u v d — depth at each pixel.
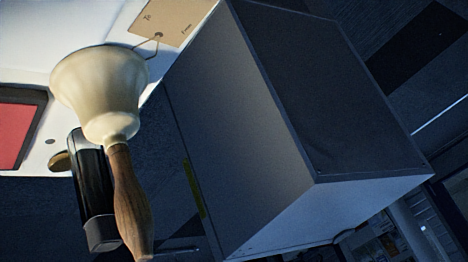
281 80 1.121
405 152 1.216
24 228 2.513
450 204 4.011
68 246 2.937
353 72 1.348
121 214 0.309
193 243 3.811
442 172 4.085
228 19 1.204
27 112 0.363
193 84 1.346
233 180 1.178
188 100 1.369
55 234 2.718
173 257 3.943
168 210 3.023
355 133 1.146
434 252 4.013
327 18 1.486
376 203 1.273
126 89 0.353
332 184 0.986
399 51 2.342
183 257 4.049
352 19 1.967
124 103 0.346
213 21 1.263
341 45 1.419
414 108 3.052
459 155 3.987
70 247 2.962
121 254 3.415
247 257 1.269
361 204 1.223
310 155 0.996
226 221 1.201
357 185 1.060
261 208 1.084
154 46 0.369
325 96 1.181
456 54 2.601
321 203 1.079
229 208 1.190
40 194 2.269
